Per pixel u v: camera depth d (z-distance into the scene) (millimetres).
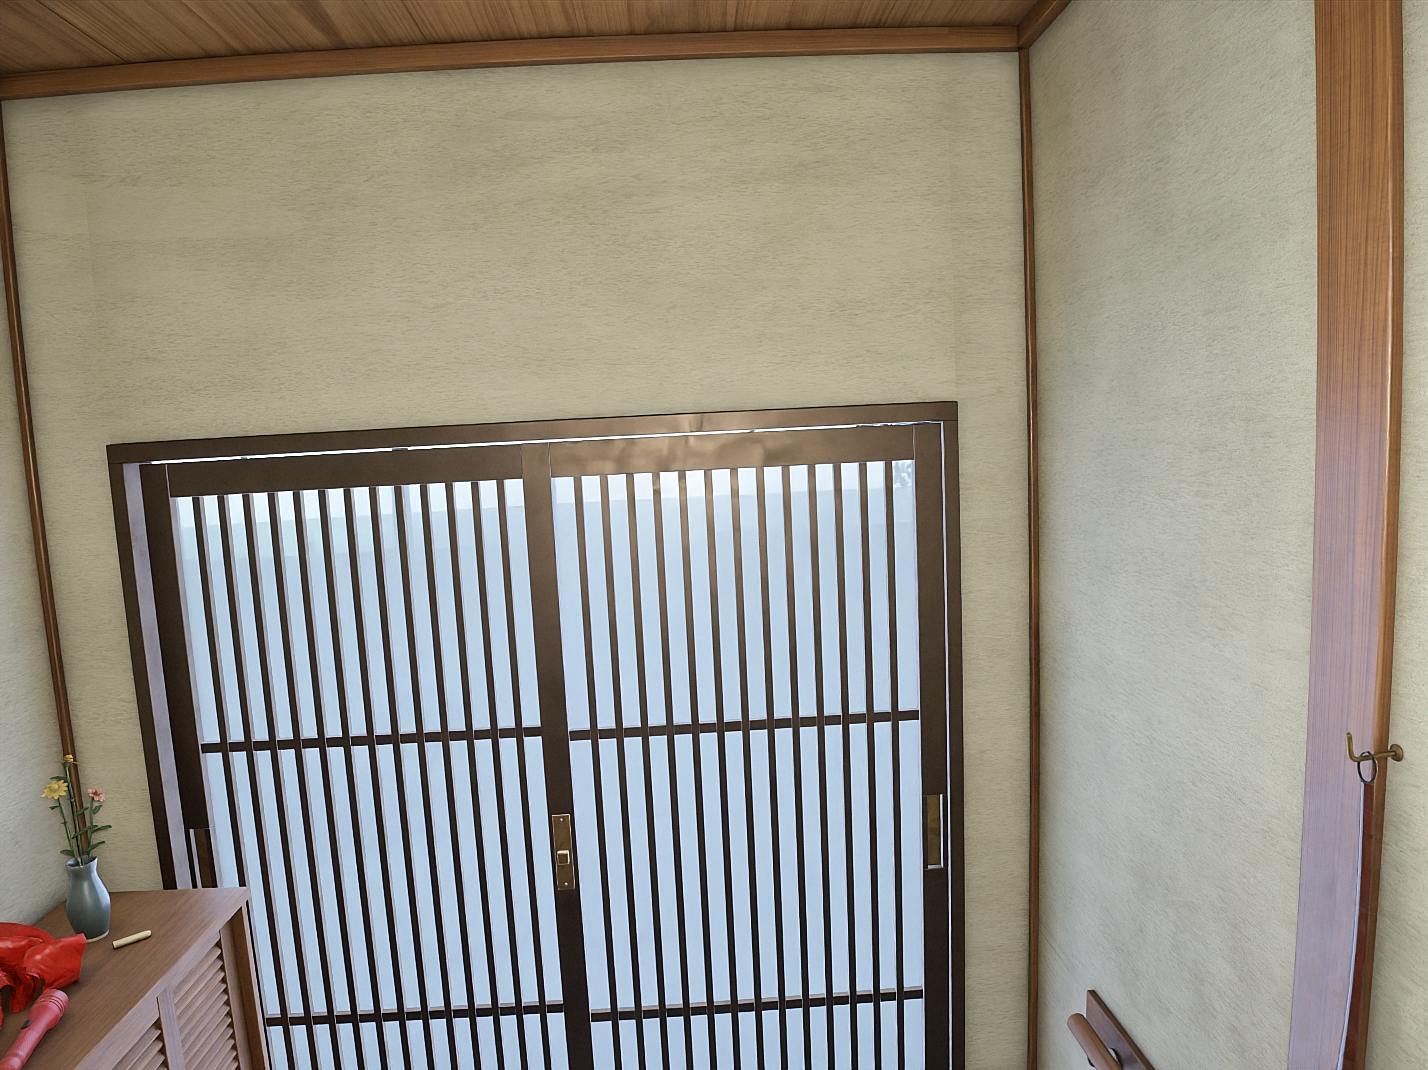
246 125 1785
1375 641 953
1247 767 1222
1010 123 1845
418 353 1849
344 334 1838
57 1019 1395
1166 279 1363
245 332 1830
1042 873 1992
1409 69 872
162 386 1834
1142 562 1489
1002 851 2020
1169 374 1373
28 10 1495
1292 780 1126
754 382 1883
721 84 1814
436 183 1813
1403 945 943
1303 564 1089
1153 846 1491
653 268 1849
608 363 1867
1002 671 1973
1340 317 979
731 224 1846
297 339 1836
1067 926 1863
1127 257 1478
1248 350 1174
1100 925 1705
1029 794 2008
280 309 1828
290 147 1793
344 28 1667
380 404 1857
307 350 1839
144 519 1902
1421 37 853
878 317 1878
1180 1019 1418
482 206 1822
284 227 1810
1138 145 1417
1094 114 1556
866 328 1880
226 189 1797
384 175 1807
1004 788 2003
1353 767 994
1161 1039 1481
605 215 1834
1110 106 1497
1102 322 1581
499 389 1864
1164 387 1390
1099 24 1512
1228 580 1249
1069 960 1858
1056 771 1891
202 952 1741
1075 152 1641
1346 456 984
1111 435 1574
